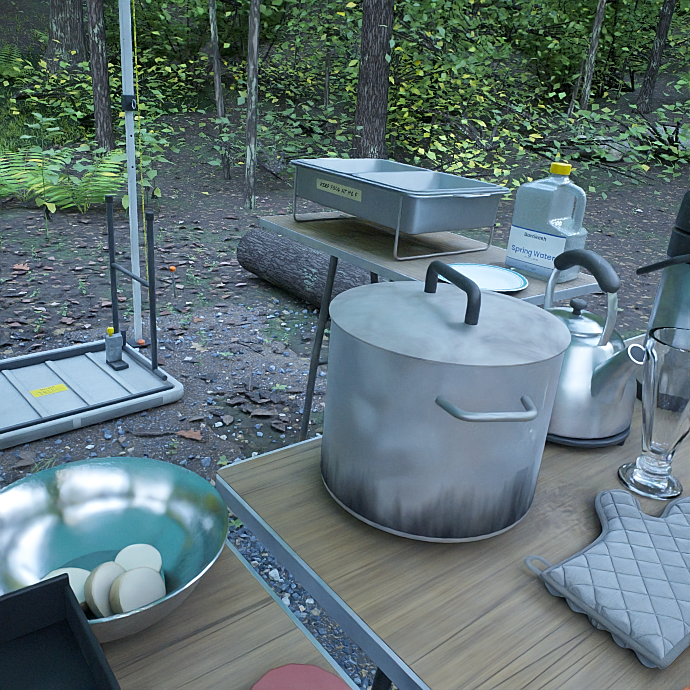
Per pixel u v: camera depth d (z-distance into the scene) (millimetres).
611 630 561
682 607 575
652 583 600
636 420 963
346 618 581
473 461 607
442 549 664
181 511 627
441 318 636
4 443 2082
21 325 3031
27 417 2251
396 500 632
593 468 830
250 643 537
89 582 524
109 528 629
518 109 6358
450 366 570
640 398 1027
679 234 942
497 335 613
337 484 679
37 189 5416
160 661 515
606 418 853
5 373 2517
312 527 680
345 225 2049
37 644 371
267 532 673
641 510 726
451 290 729
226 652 527
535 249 1625
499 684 519
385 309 654
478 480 617
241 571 613
